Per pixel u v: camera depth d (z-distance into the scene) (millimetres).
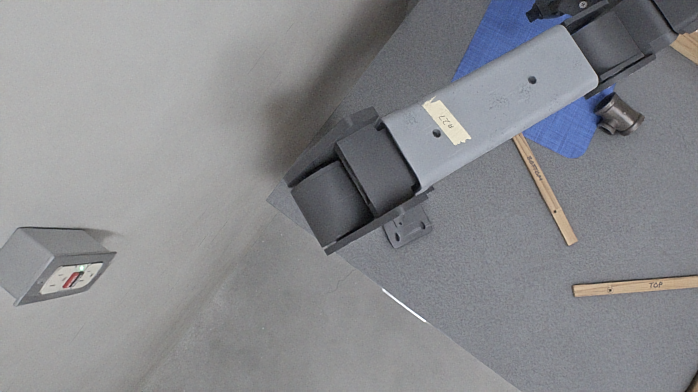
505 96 323
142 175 549
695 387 692
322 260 1589
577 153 743
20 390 638
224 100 617
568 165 741
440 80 755
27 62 302
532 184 737
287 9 604
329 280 1582
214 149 700
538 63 328
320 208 345
